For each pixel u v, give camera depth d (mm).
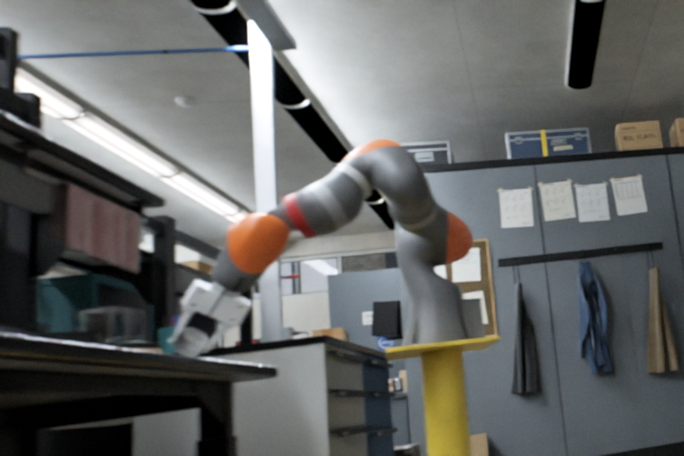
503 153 6443
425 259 2245
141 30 3774
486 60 4661
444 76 4796
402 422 4840
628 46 4758
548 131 5483
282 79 4386
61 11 3519
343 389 2639
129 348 1336
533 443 4918
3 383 1017
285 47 3770
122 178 1735
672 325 5296
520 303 4955
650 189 5500
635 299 5285
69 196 1548
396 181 1869
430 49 4414
